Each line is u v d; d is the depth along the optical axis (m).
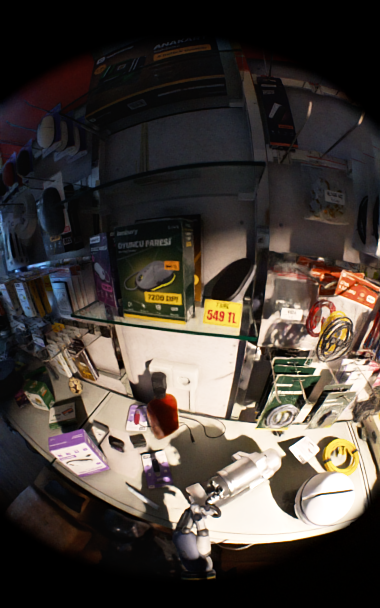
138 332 0.556
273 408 0.387
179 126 0.294
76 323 0.610
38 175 0.449
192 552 0.109
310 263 0.317
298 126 0.213
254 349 0.425
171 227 0.243
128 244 0.277
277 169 0.280
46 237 0.398
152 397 0.668
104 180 0.395
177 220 0.236
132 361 0.618
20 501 0.364
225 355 0.491
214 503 0.240
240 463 0.275
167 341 0.534
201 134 0.292
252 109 0.212
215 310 0.291
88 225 0.468
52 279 0.448
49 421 0.473
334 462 0.290
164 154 0.335
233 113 0.246
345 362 0.345
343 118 0.147
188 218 0.336
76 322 0.608
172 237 0.248
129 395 0.665
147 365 0.601
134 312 0.324
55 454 0.266
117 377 0.653
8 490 0.514
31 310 0.476
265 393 0.417
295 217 0.310
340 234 0.283
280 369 0.374
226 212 0.355
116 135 0.336
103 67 0.155
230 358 0.490
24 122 0.310
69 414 0.522
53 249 0.412
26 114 0.281
